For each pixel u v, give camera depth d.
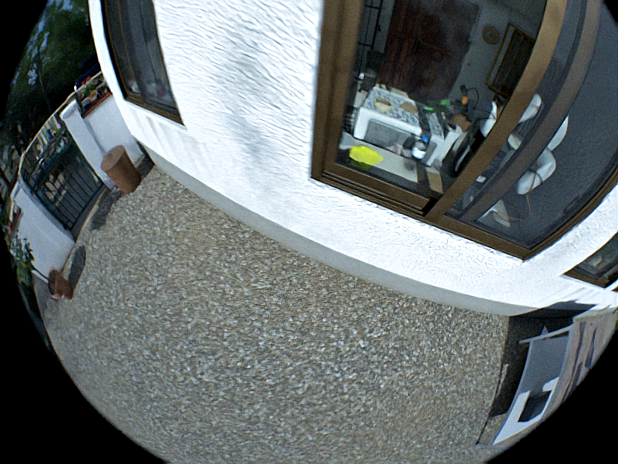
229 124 0.744
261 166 0.857
